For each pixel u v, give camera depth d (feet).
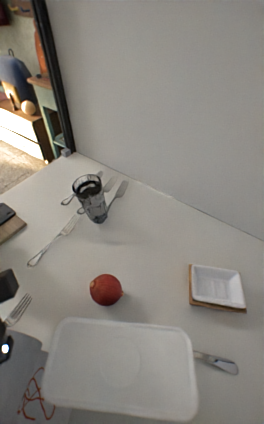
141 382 0.720
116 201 2.376
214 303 1.516
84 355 0.770
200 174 1.996
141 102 1.901
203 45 1.378
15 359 0.861
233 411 1.262
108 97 2.088
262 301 1.664
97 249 1.975
